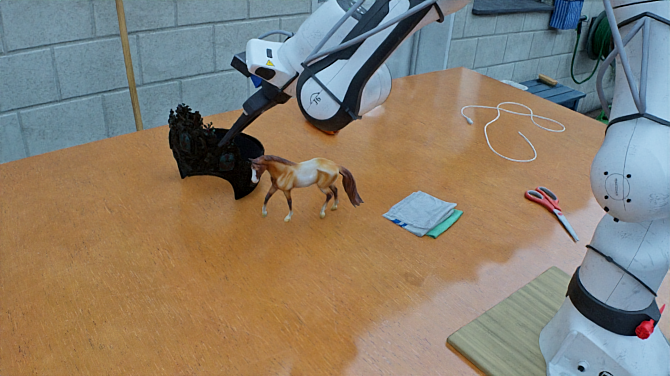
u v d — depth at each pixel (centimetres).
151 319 75.6
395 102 163.5
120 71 173.7
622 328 62.2
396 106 160.4
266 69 78.5
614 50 51.8
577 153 139.8
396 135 140.9
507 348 73.8
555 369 69.2
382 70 77.2
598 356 64.5
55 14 151.2
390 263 91.9
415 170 123.7
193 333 74.0
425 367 71.4
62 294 78.2
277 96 84.8
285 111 150.7
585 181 125.2
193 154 98.5
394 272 89.7
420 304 83.0
